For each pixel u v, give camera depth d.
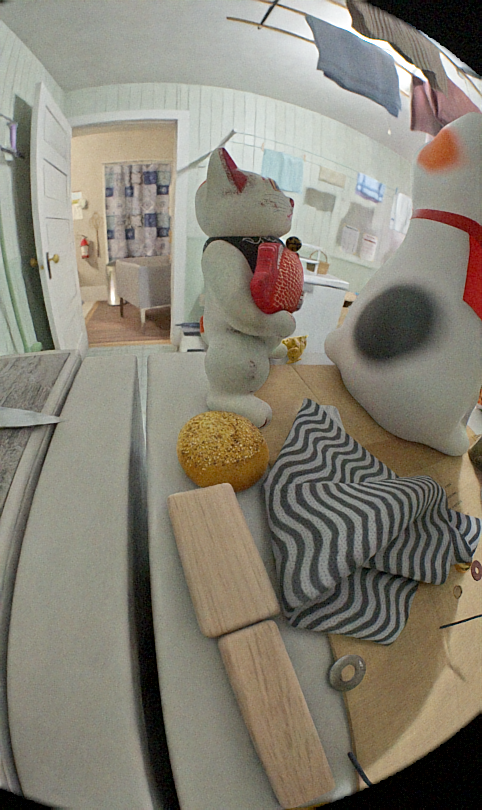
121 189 2.616
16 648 0.076
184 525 0.133
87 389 0.278
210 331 0.235
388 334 0.192
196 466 0.172
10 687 0.052
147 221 2.960
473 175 0.057
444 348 0.148
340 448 0.202
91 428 0.229
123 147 2.274
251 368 0.209
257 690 0.060
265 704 0.053
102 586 0.120
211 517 0.137
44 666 0.072
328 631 0.086
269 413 0.213
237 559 0.118
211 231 0.189
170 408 0.256
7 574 0.112
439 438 0.181
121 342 2.416
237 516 0.138
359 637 0.076
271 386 0.284
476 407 0.267
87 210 2.785
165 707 0.063
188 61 0.633
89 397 0.266
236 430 0.183
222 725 0.051
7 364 0.292
